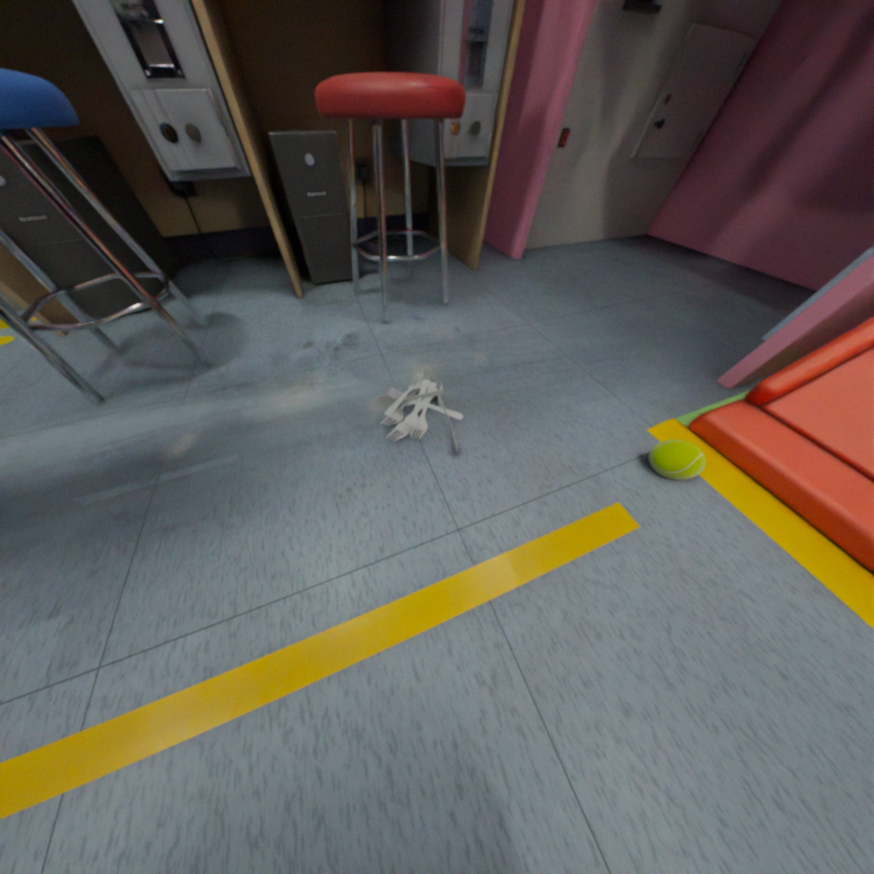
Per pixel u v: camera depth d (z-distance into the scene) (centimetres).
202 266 100.7
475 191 83.0
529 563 33.3
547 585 31.8
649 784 21.9
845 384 38.5
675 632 28.7
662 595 31.0
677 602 30.6
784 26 79.5
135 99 45.9
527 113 82.4
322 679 26.3
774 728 23.8
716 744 23.3
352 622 29.3
